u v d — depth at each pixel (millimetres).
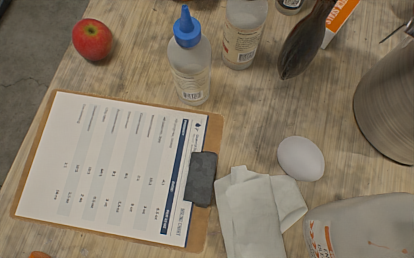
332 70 516
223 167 465
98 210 442
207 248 430
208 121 484
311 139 479
